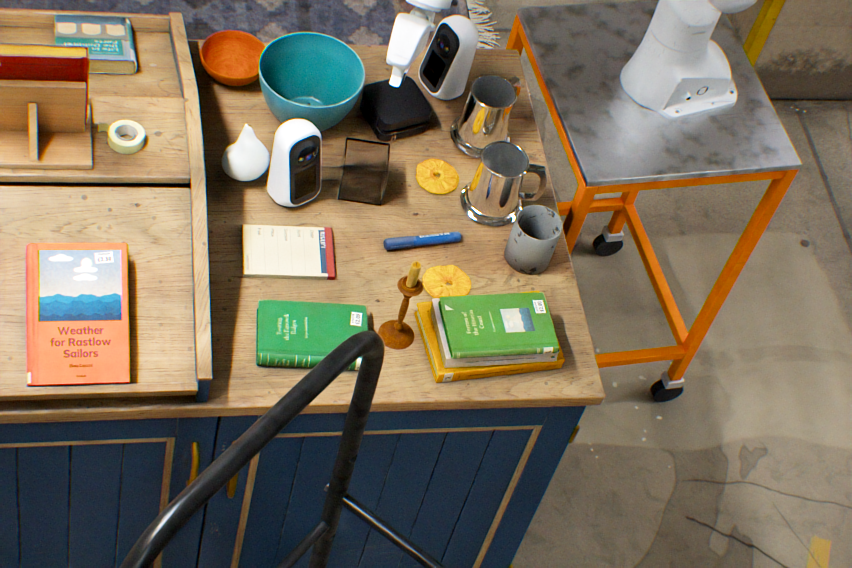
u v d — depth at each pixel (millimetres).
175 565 2848
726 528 3449
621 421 3569
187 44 2712
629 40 3099
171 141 2506
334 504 2409
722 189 4068
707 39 2898
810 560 3440
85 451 2501
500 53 3026
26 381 2358
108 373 2351
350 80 2810
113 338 2364
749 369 3727
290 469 2644
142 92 2600
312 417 2511
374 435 2595
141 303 2422
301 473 2660
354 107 2870
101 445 2494
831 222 4066
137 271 2431
